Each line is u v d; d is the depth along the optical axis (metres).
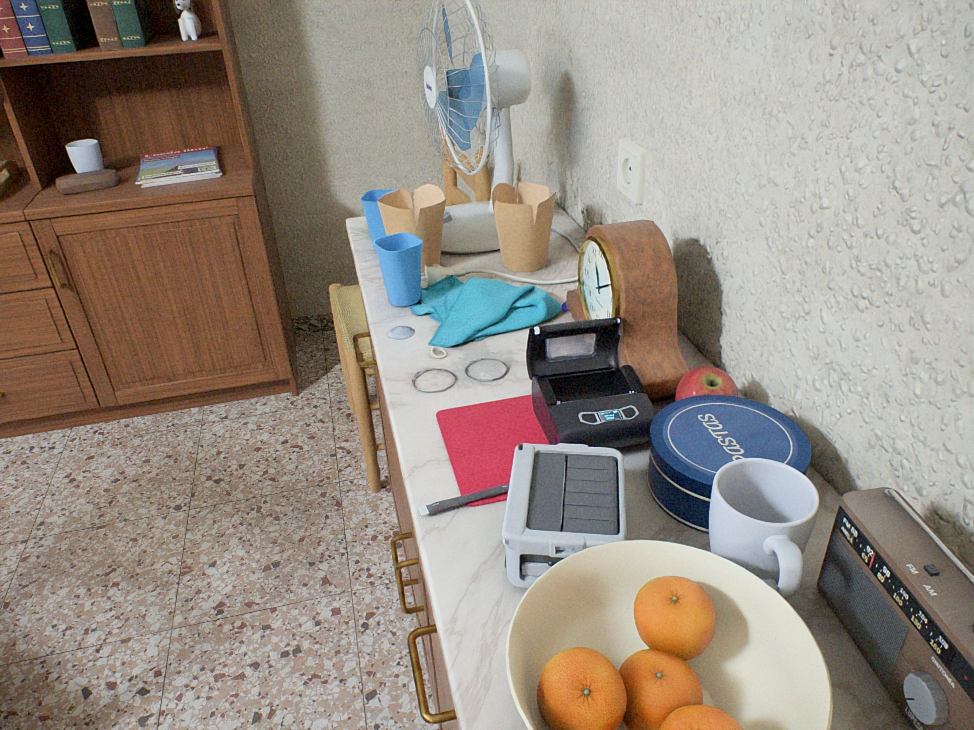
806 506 0.626
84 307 2.101
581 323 0.859
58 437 2.287
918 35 0.575
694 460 0.709
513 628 0.541
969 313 0.570
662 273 0.876
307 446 2.197
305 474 2.088
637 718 0.521
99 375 2.208
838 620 0.625
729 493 0.662
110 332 2.151
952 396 0.599
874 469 0.706
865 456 0.715
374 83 2.399
